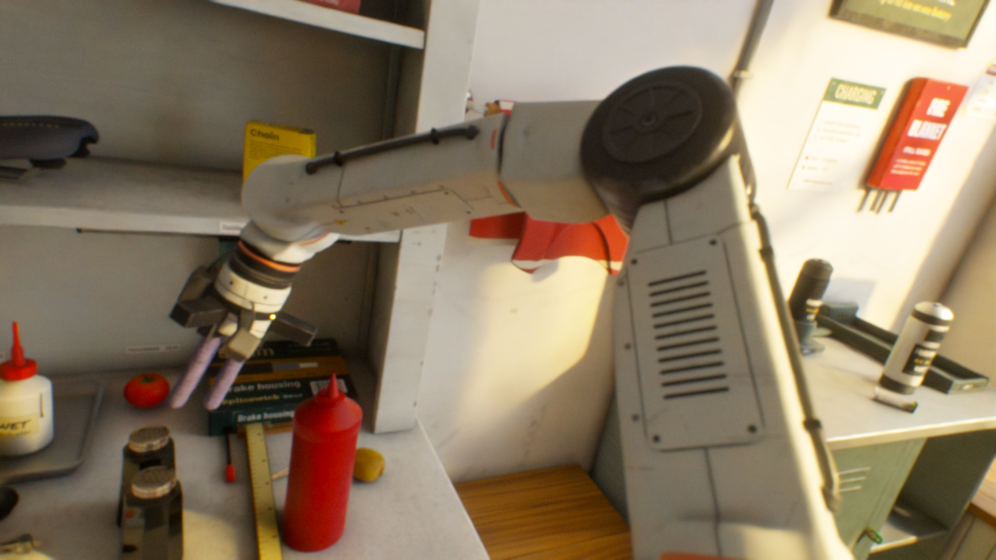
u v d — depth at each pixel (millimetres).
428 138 516
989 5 1679
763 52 1427
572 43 1212
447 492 940
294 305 1169
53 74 891
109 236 996
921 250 2026
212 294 633
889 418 1390
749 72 1405
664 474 311
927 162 1780
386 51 1056
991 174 2006
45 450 883
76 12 875
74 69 898
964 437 1721
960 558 1794
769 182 1610
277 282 636
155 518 695
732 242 350
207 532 800
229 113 994
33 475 829
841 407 1392
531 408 1573
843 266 1893
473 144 496
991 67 1786
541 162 455
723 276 342
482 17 1116
